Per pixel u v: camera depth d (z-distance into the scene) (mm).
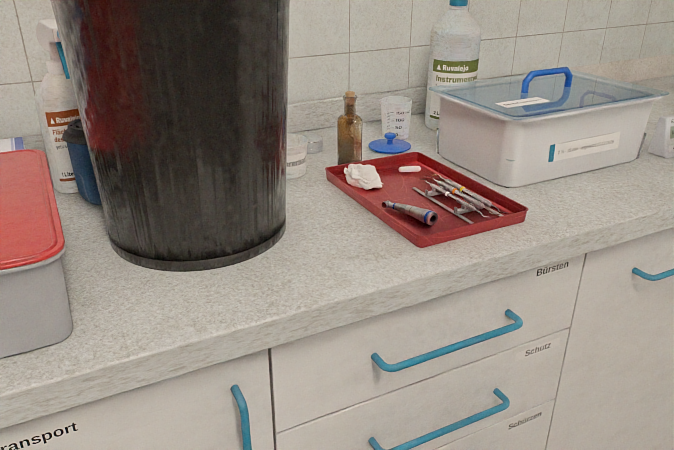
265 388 704
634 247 934
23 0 950
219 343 624
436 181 960
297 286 701
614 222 855
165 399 646
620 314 993
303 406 744
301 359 712
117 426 631
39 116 911
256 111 679
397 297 715
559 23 1466
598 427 1113
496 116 921
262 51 656
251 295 684
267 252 776
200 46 608
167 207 689
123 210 711
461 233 805
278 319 647
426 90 1351
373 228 839
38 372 565
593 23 1517
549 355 946
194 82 623
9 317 567
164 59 606
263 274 726
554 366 965
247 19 625
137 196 689
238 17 616
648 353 1088
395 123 1180
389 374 793
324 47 1212
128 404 627
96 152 695
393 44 1281
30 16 963
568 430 1067
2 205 658
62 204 917
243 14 619
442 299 782
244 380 685
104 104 644
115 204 715
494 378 904
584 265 895
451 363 843
